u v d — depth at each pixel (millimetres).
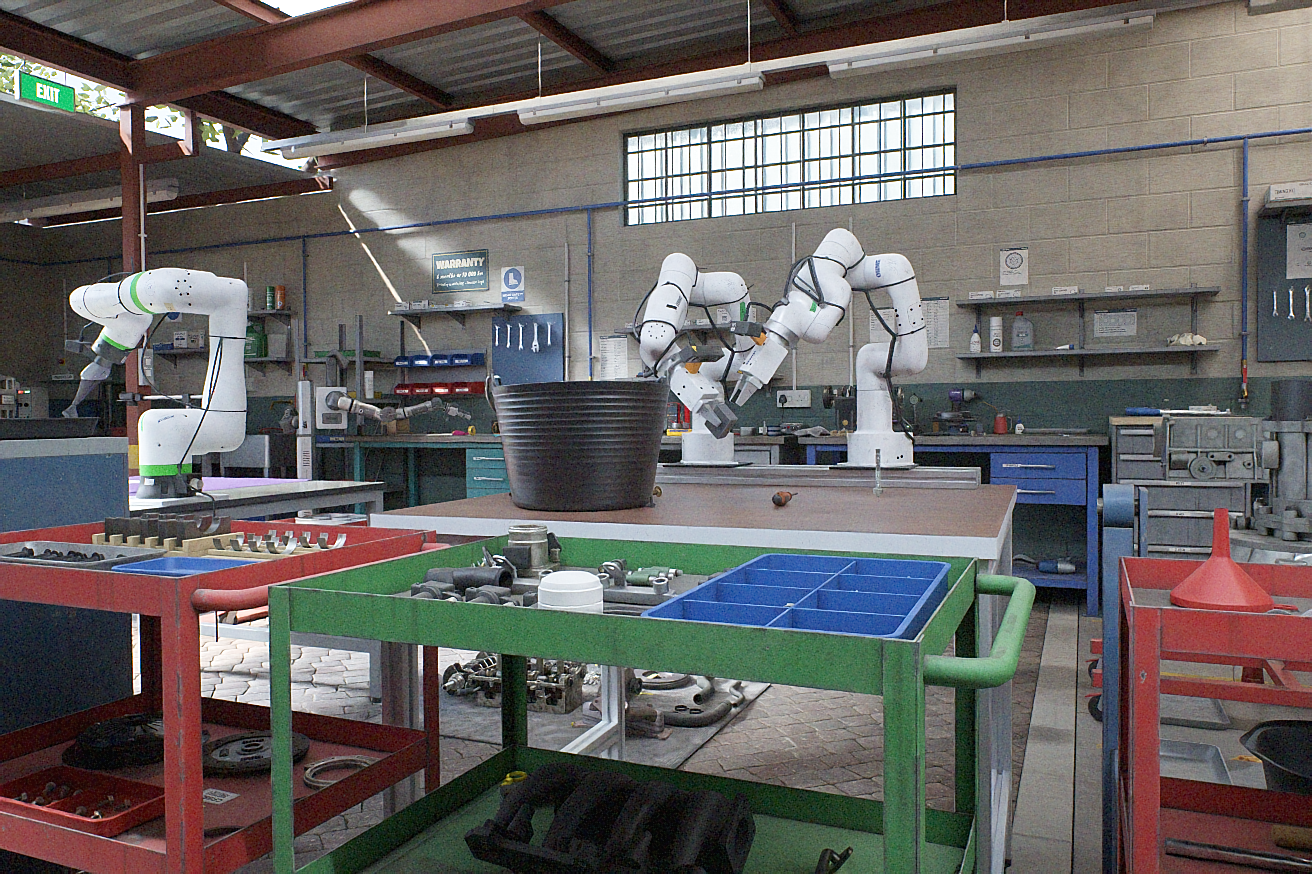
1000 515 1586
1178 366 5245
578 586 961
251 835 1247
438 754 1604
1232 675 3767
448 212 7147
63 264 8885
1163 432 3354
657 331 2064
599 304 6660
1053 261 5485
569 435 1673
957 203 5690
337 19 5333
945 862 1225
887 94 5867
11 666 1718
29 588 1256
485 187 7010
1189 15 5180
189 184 7731
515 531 1414
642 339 2079
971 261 5664
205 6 5450
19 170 7078
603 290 6645
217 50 5702
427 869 1218
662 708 3393
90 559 1495
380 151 7307
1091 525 4838
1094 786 2672
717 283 2238
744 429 5572
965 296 5683
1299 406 1617
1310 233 4957
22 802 1364
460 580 1243
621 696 2584
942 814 1273
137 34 5806
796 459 5994
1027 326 5403
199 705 1170
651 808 1182
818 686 833
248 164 7101
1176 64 5211
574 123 6703
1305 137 4984
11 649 1718
